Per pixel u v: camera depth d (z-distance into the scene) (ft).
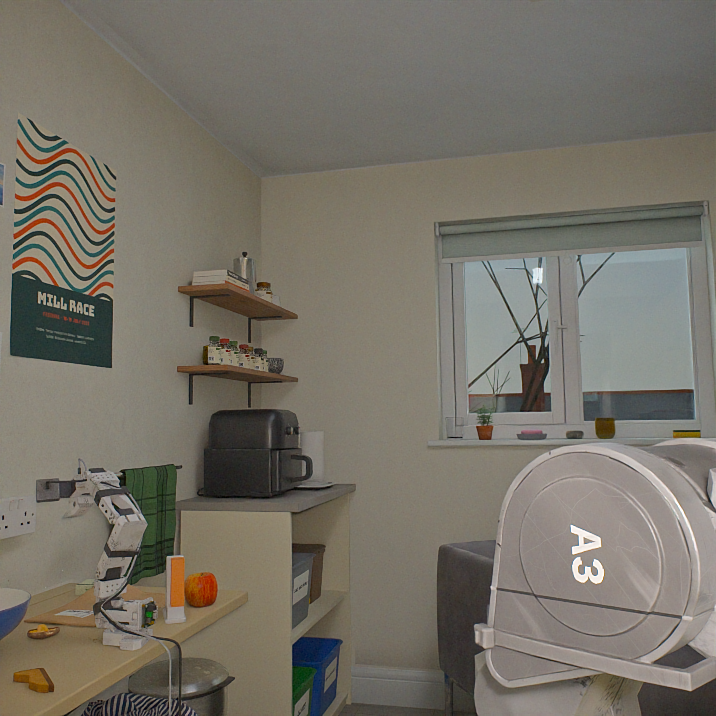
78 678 3.765
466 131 9.269
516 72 7.727
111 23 6.686
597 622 0.648
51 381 5.984
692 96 8.356
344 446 10.157
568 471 0.682
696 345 9.517
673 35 7.028
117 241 7.020
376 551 9.909
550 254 9.853
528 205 9.853
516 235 10.012
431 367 9.965
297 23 6.729
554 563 0.683
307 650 9.760
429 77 7.812
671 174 9.442
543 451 9.502
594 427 9.724
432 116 8.803
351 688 9.768
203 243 8.871
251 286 9.160
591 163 9.702
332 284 10.427
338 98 8.284
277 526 7.627
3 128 5.544
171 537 7.365
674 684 0.597
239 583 7.669
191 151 8.645
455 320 10.360
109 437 6.767
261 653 7.540
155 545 7.061
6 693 3.564
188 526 7.871
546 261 10.139
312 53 7.275
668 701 6.515
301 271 10.561
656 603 0.615
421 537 9.780
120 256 7.062
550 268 10.107
